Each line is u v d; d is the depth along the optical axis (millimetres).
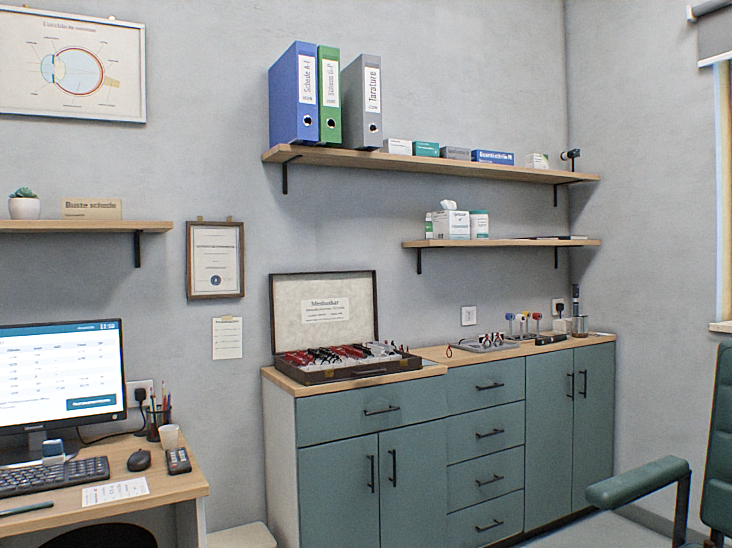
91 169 1571
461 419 1951
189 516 1370
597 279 2500
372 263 2073
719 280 2004
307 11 1909
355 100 1763
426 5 2174
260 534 1684
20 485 1171
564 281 2632
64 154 1532
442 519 1830
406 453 1745
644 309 2281
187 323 1727
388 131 2095
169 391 1580
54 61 1499
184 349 1724
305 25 1907
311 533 1578
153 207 1665
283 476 1679
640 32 2230
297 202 1910
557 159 2588
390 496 1718
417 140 2166
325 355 1737
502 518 2073
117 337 1498
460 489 1958
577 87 2553
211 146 1751
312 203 1940
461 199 2288
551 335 2428
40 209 1407
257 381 1851
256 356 1847
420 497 1779
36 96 1480
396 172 2118
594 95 2467
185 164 1711
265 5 1829
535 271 2526
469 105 2300
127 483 1237
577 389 2275
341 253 2004
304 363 1758
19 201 1354
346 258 2015
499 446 2052
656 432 2240
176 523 1654
